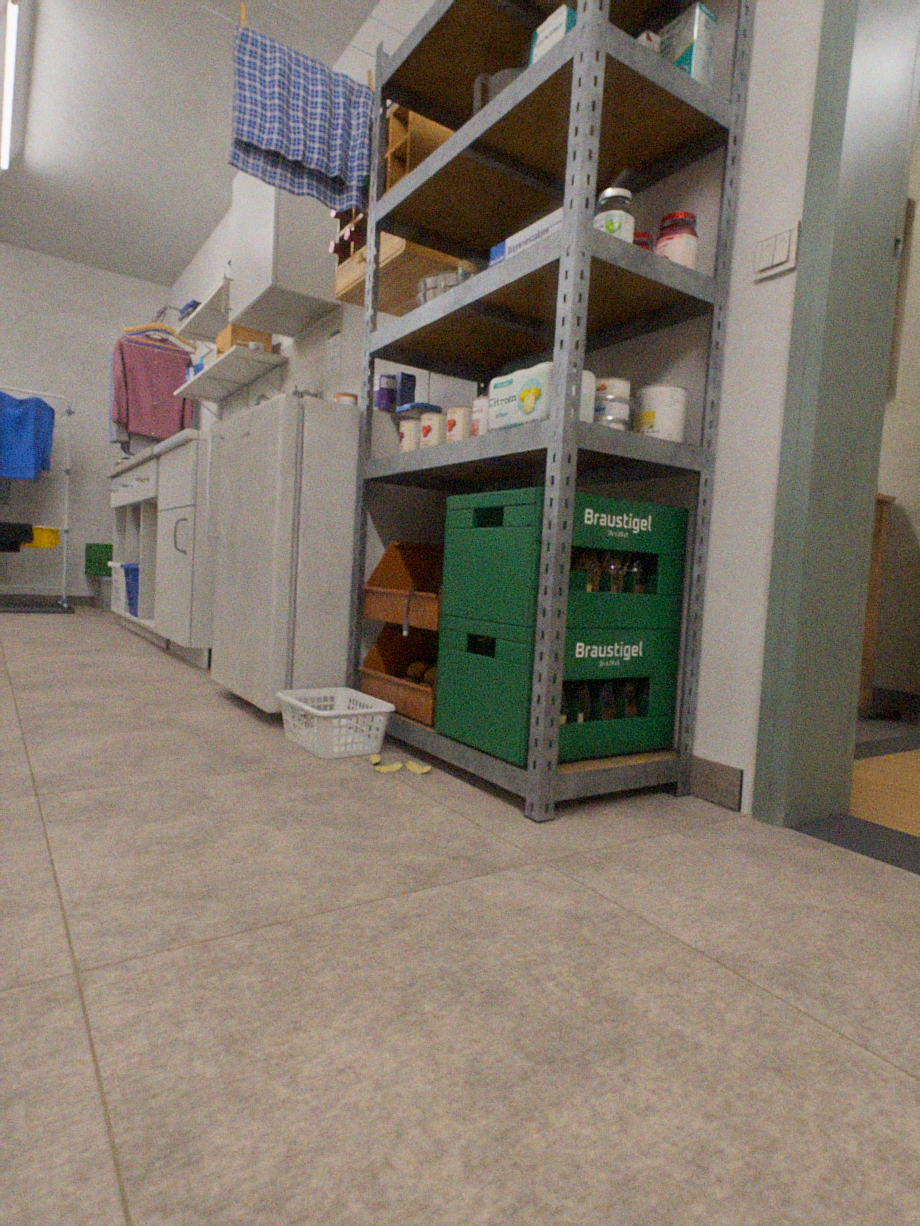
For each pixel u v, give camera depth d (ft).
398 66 5.657
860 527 4.474
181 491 9.207
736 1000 2.464
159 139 12.136
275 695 5.971
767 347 4.432
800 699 4.253
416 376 8.026
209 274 15.541
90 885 3.034
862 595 4.546
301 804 4.163
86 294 17.641
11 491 17.078
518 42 5.513
